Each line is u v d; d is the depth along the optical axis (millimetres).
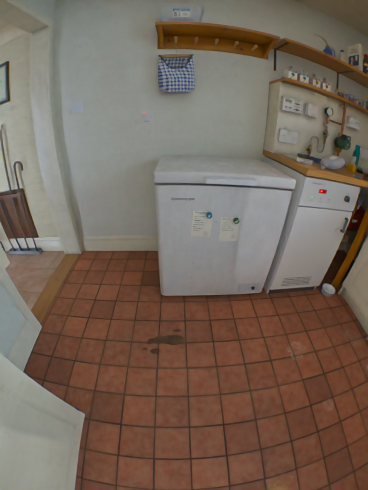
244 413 750
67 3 594
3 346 742
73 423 572
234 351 1043
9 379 332
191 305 1331
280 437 618
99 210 1620
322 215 1014
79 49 872
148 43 907
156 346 1074
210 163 1071
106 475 478
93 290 1418
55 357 953
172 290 1316
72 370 906
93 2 635
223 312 1280
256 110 1188
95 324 1175
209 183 881
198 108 1195
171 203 974
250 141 1323
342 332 1062
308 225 1053
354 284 1168
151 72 1038
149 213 1652
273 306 1305
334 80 957
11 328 834
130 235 1768
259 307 1304
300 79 872
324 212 1002
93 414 725
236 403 797
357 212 1328
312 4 552
